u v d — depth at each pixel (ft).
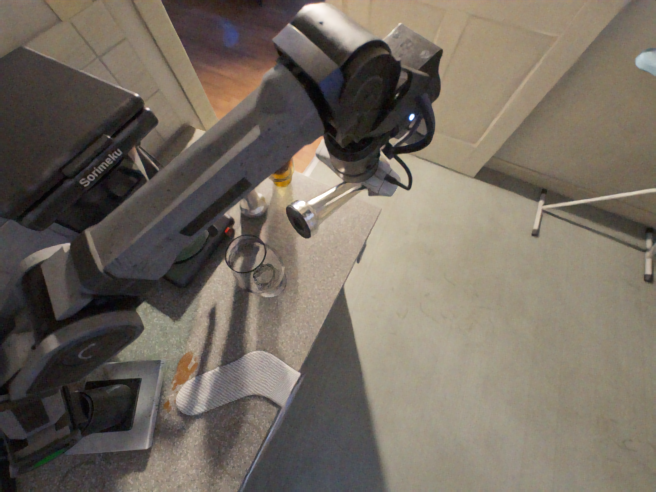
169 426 1.424
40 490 1.323
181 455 1.370
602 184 4.887
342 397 4.015
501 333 4.347
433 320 4.455
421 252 4.971
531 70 3.634
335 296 1.698
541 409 3.898
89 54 1.547
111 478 1.337
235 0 8.899
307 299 1.694
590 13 2.935
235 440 1.392
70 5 1.391
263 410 1.446
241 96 6.892
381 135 0.785
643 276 4.692
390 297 4.631
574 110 4.143
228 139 0.540
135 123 0.985
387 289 4.691
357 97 0.531
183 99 2.249
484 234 5.098
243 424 1.421
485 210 5.319
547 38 3.295
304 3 8.728
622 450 3.678
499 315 4.466
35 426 0.859
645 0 2.960
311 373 4.160
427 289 4.676
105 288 0.551
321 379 4.122
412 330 4.395
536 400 3.946
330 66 0.474
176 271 1.669
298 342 1.588
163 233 0.544
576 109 4.119
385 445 3.758
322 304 1.679
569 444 3.718
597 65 3.590
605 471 3.588
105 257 0.545
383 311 4.534
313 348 4.311
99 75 1.635
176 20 8.463
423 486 3.562
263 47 7.763
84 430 1.155
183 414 1.446
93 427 1.195
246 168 0.540
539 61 3.503
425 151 5.673
